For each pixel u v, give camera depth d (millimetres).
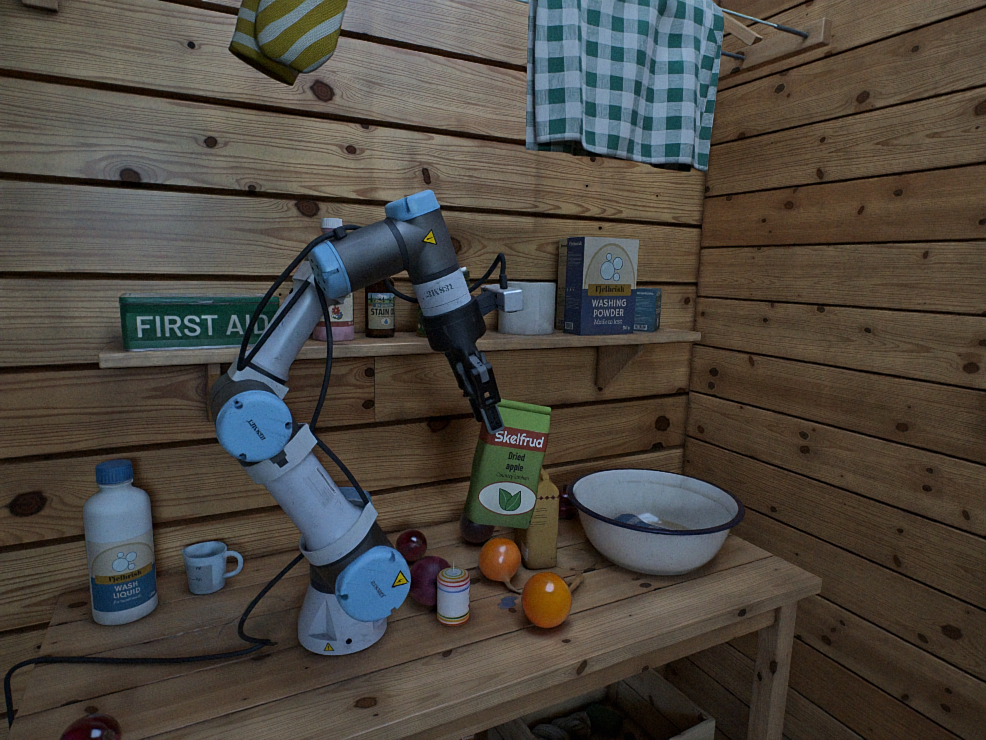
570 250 1176
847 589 1188
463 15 1117
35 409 912
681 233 1443
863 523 1152
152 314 830
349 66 1040
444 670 802
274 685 766
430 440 1225
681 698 1217
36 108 856
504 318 1168
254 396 619
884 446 1109
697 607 968
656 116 908
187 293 942
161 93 929
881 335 1102
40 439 921
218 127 964
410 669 802
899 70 1050
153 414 986
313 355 923
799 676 1295
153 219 943
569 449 1392
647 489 1294
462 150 1158
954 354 999
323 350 929
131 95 905
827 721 1242
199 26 930
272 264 1034
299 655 826
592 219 1339
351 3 1025
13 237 868
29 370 907
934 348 1025
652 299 1260
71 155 883
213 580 973
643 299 1267
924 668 1068
